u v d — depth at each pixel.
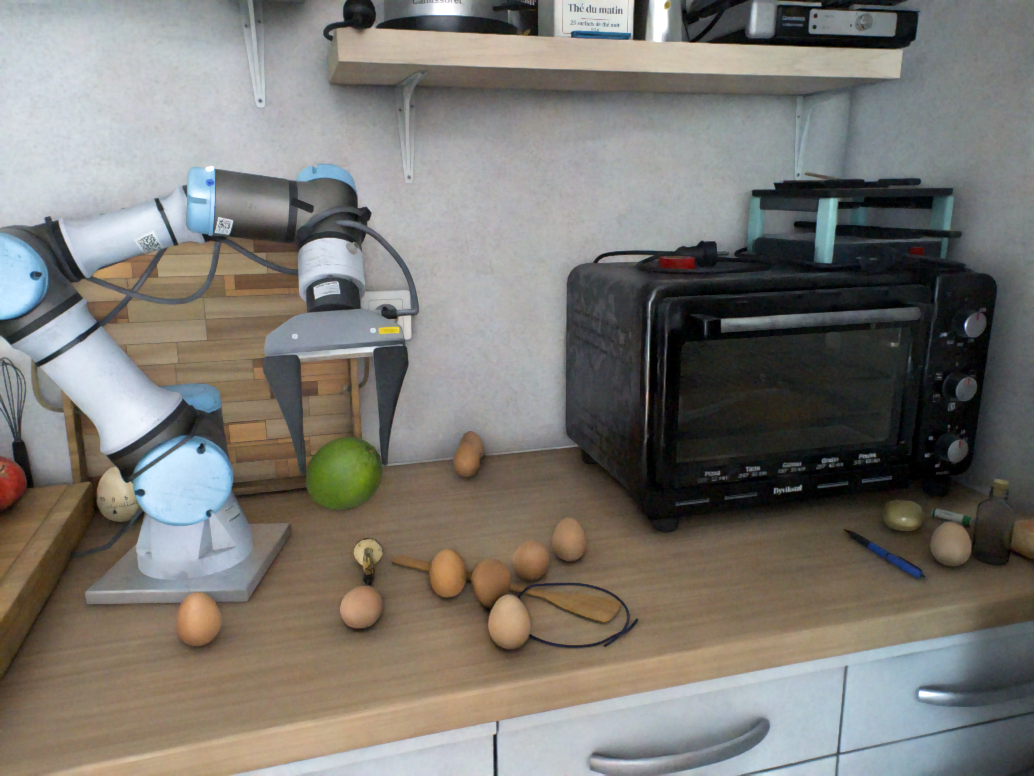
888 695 0.901
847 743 0.901
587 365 1.209
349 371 1.221
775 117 1.365
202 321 1.166
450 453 1.346
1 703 0.725
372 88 1.174
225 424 1.196
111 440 0.764
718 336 0.998
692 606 0.873
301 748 0.695
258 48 1.119
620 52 1.038
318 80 1.152
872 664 0.883
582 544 0.960
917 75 1.249
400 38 0.960
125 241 0.819
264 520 1.105
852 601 0.883
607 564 0.969
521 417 1.367
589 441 1.226
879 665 0.886
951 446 1.117
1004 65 1.103
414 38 0.964
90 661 0.784
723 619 0.847
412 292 0.777
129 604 0.889
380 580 0.935
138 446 0.762
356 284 0.769
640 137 1.307
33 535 0.949
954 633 0.885
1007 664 0.942
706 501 1.054
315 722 0.693
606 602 0.874
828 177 1.222
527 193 1.276
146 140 1.110
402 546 1.022
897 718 0.913
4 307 0.691
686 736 0.833
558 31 1.029
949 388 1.106
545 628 0.831
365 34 0.948
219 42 1.106
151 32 1.081
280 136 1.155
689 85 1.204
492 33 1.014
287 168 1.168
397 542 1.033
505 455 1.361
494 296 1.302
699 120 1.328
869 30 1.123
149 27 1.079
